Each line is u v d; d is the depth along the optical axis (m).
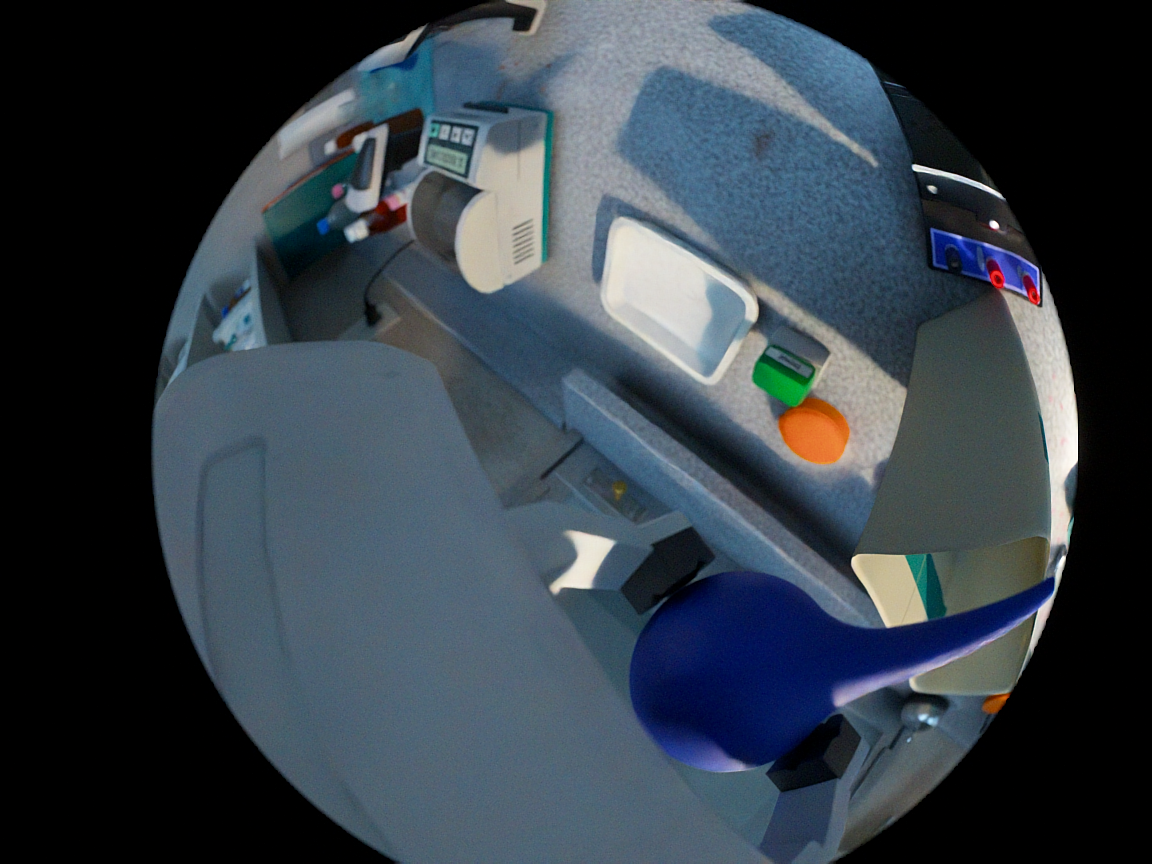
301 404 0.050
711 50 0.129
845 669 0.051
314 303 0.633
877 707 0.304
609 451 0.436
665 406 0.473
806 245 0.212
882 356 0.223
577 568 0.077
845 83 0.095
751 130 0.171
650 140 0.225
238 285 0.594
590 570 0.078
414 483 0.052
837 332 0.242
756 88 0.140
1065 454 0.099
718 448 0.453
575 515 0.072
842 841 0.196
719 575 0.082
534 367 0.523
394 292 0.639
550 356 0.534
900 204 0.139
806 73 0.107
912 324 0.188
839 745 0.050
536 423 0.503
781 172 0.183
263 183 0.432
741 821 1.183
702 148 0.206
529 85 0.229
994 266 0.092
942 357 0.139
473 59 0.215
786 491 0.410
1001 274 0.089
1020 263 0.076
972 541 0.067
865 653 0.051
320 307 0.624
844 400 0.276
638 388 0.488
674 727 0.058
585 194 0.311
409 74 0.260
